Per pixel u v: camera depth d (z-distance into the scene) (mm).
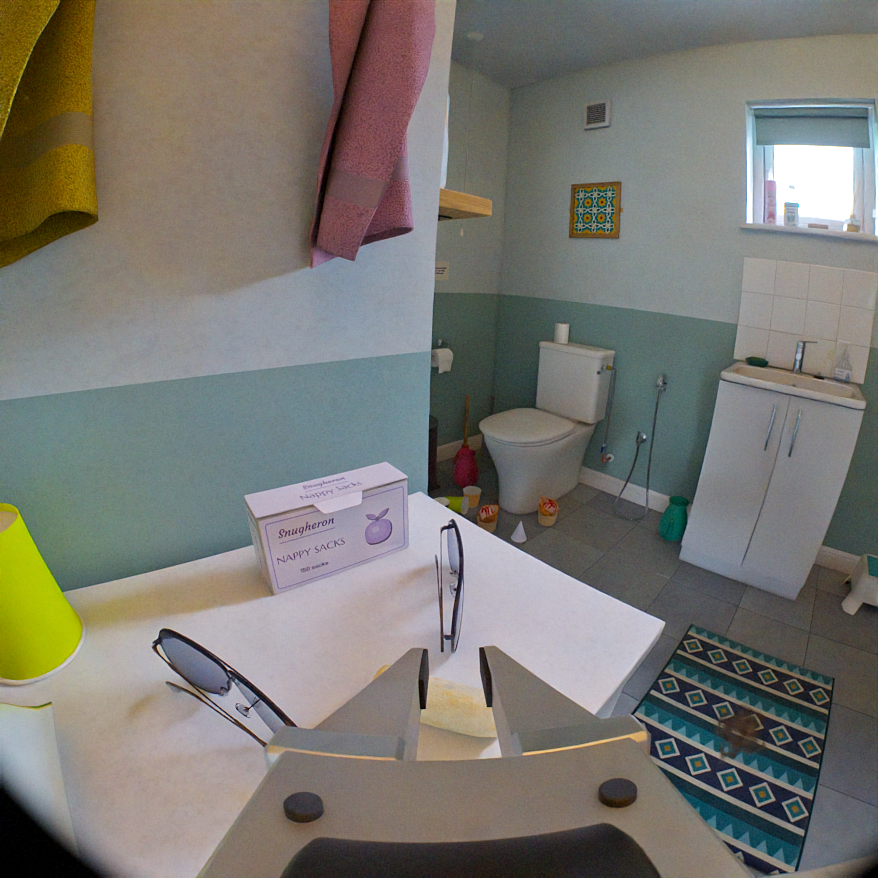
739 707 793
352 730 72
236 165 316
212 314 330
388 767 50
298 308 393
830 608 1107
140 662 195
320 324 413
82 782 99
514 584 359
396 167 392
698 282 1764
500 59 1982
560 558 1605
